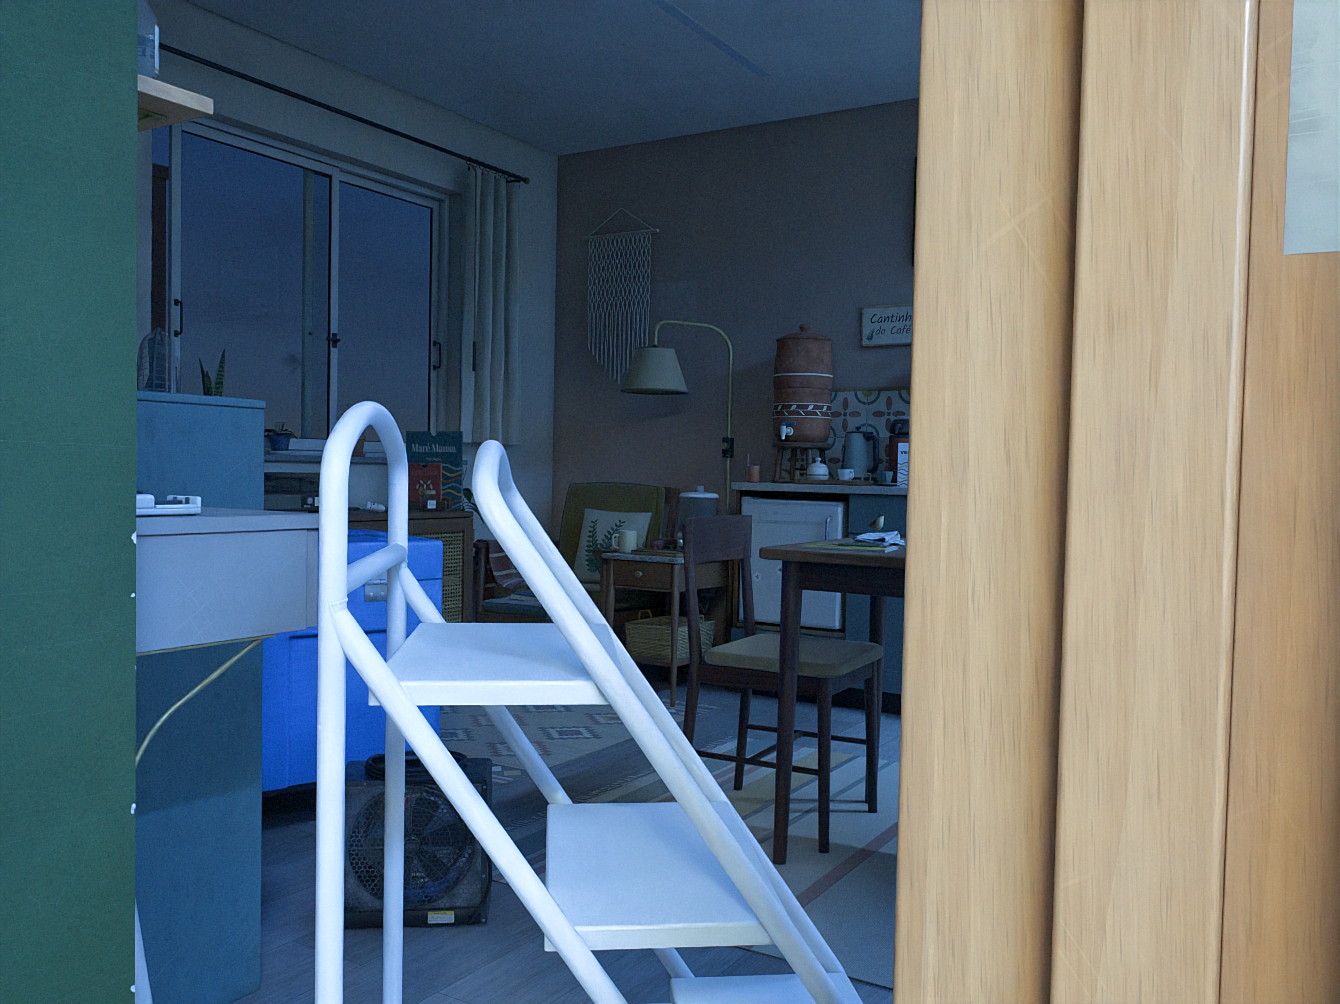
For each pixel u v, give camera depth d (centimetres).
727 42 400.4
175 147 385.4
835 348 479.7
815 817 295.3
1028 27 39.4
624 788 318.4
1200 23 35.1
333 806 101.1
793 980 148.8
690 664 285.0
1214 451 35.2
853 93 451.2
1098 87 36.7
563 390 556.2
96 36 104.2
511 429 510.0
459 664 113.4
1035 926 40.0
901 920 42.6
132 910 110.6
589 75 437.1
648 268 528.5
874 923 226.4
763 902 106.3
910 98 455.7
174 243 386.5
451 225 500.8
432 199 498.2
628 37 397.8
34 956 102.4
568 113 484.5
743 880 106.0
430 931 218.9
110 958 108.8
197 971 182.3
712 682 282.3
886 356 467.8
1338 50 34.3
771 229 494.4
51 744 103.1
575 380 552.2
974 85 40.5
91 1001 107.3
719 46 403.8
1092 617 37.2
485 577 493.1
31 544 100.8
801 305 487.6
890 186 465.3
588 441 548.8
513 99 467.6
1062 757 37.8
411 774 216.2
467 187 500.0
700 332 514.4
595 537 502.1
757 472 453.9
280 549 134.5
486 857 221.3
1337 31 34.3
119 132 106.5
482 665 113.1
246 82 399.4
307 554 138.2
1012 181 39.8
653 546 451.3
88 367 104.7
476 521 513.5
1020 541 39.9
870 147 469.5
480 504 102.6
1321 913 35.0
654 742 104.4
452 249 500.8
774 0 364.0
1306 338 34.9
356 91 443.0
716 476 511.6
